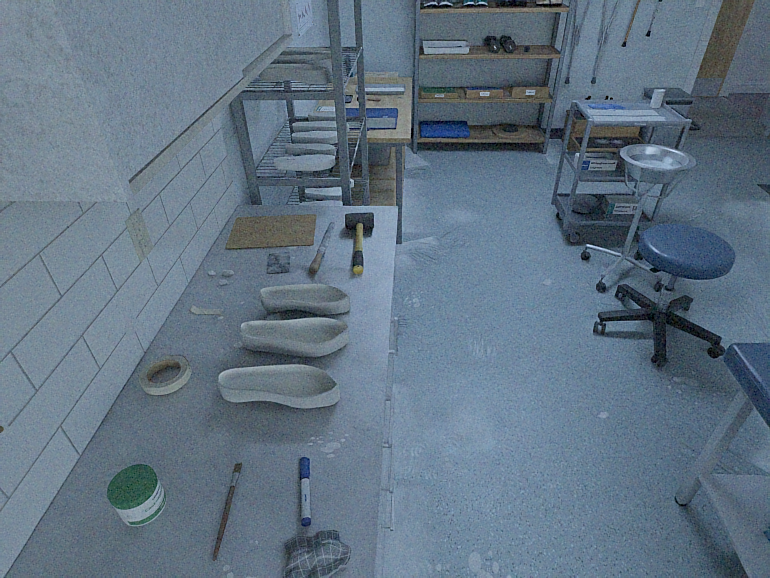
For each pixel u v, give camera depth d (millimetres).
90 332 1030
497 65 4532
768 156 4469
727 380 2327
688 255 2191
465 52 4151
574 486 1905
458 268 3109
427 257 3216
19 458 847
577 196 3401
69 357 967
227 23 977
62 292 945
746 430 2100
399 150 2948
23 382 853
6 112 576
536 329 2636
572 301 2824
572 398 2254
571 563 1678
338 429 1049
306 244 1646
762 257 3156
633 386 2306
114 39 609
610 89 4611
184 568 827
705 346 2513
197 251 1540
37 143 597
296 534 870
